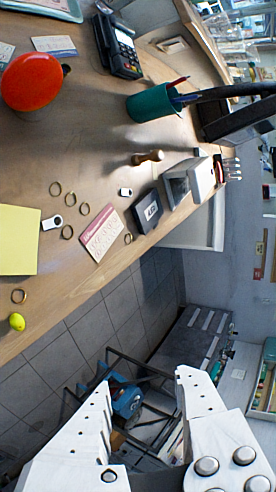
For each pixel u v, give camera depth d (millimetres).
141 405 1905
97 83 263
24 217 199
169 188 467
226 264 2186
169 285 2518
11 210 184
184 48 338
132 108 324
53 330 1199
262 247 1784
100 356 1578
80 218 277
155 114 320
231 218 1934
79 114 248
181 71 509
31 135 196
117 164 328
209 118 655
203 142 720
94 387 1239
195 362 1812
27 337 213
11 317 185
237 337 2468
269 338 2042
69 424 51
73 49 202
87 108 258
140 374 2154
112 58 254
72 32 188
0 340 182
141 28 269
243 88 356
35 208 218
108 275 332
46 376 1128
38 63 115
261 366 1740
